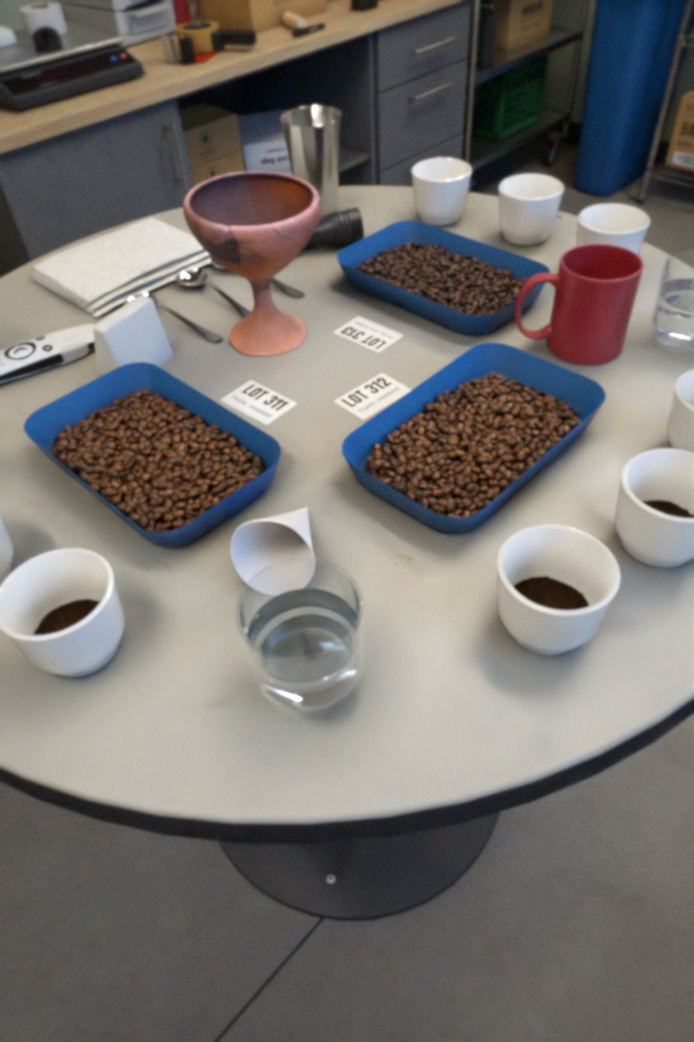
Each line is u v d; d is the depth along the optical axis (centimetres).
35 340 83.3
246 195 79.6
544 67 319.3
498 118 313.8
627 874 128.2
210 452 68.4
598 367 77.7
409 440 68.5
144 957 123.1
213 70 186.1
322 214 107.0
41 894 131.0
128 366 76.6
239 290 93.5
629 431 70.1
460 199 100.6
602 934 122.0
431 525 61.4
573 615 47.4
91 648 51.0
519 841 133.0
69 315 91.2
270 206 80.0
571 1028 113.4
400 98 240.3
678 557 55.8
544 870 129.4
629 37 278.3
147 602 58.5
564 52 348.1
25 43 183.4
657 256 93.9
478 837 132.5
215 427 71.3
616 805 136.7
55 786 48.2
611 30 281.3
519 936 122.4
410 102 244.4
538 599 54.0
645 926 122.5
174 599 58.5
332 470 68.4
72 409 74.0
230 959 122.2
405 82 239.9
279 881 128.9
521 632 51.0
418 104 247.6
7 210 169.7
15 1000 119.9
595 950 120.4
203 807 46.5
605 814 135.6
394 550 61.0
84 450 69.7
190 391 73.3
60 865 134.3
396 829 46.9
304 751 48.8
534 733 48.9
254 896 128.8
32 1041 115.9
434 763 47.8
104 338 75.7
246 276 76.5
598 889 126.8
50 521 65.6
